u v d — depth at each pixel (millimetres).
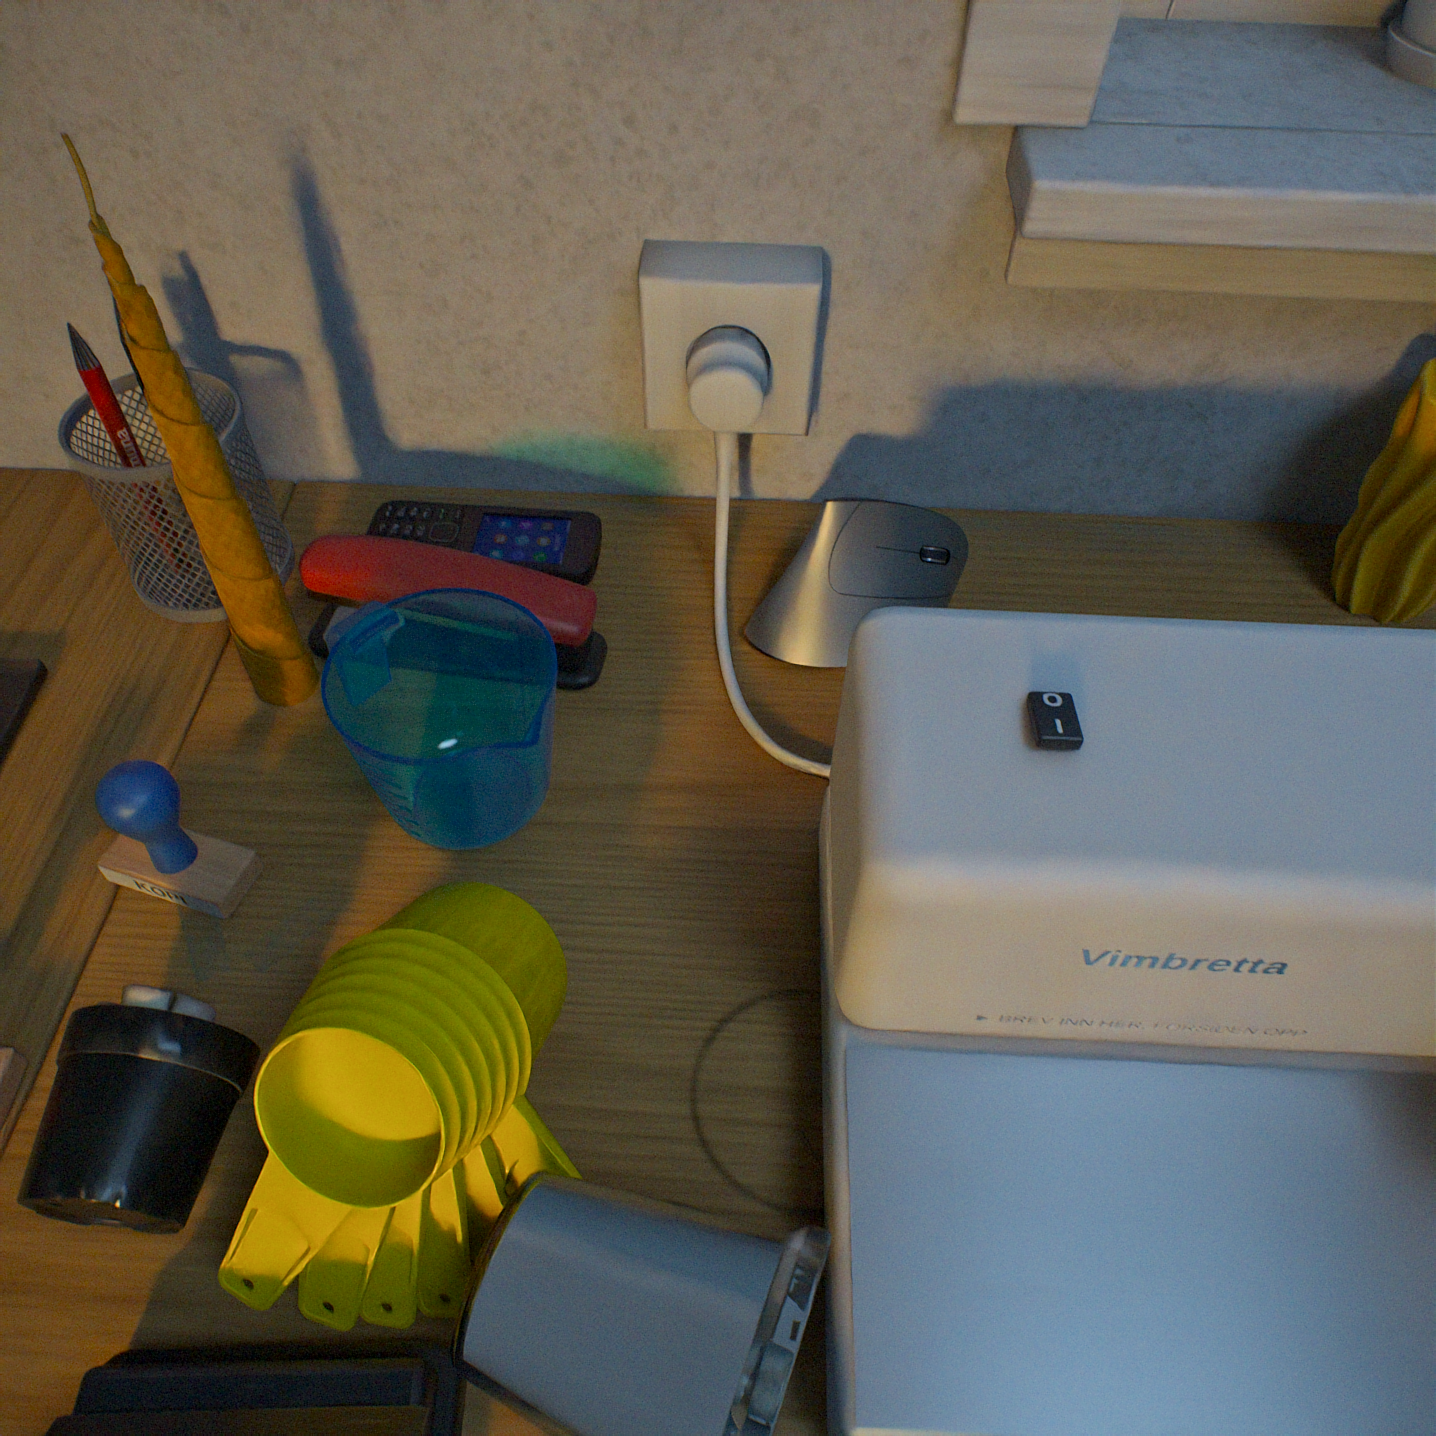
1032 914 328
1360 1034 377
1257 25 564
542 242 545
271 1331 379
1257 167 465
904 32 468
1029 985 361
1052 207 461
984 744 352
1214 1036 383
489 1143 376
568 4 466
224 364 606
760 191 522
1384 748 353
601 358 593
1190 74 524
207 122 509
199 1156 384
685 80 487
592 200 528
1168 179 457
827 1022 416
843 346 581
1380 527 562
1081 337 571
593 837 507
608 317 574
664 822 512
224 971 462
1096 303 556
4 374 617
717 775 530
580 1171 414
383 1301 374
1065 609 603
